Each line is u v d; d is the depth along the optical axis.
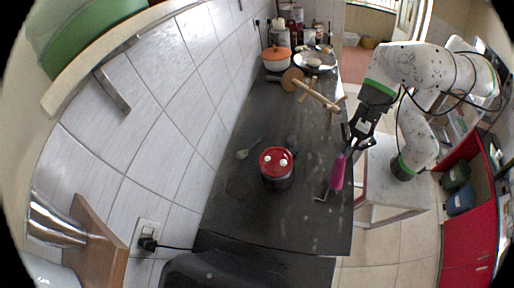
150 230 0.328
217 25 0.542
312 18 1.407
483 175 0.534
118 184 0.256
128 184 0.284
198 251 0.512
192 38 0.429
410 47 0.184
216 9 0.504
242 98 0.914
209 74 0.566
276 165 0.516
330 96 0.877
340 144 0.690
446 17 0.580
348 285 0.868
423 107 0.431
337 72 1.012
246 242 0.541
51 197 0.092
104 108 0.213
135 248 0.269
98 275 0.074
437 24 0.744
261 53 1.063
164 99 0.378
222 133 0.731
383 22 2.398
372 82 0.330
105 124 0.221
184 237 0.485
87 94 0.169
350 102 1.981
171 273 0.228
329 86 0.931
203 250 0.514
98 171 0.208
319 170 0.638
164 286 0.208
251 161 0.713
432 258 0.696
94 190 0.194
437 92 0.363
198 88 0.517
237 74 0.806
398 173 0.569
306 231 0.512
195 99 0.511
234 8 0.635
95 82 0.181
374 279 0.830
